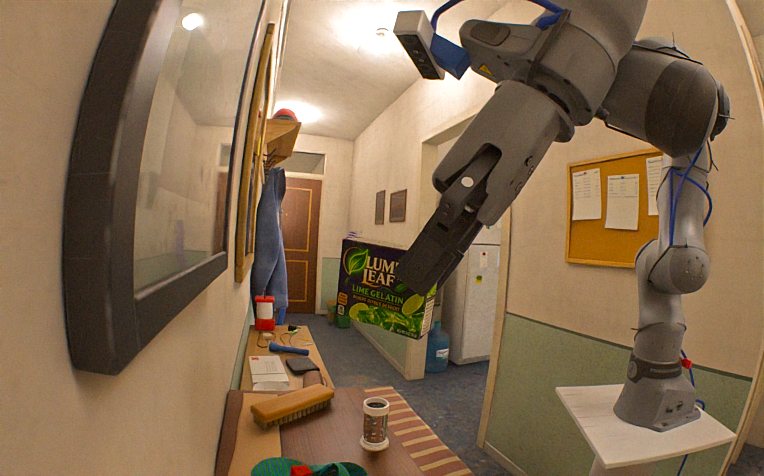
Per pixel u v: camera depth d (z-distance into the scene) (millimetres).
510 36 215
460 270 3171
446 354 2948
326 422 528
